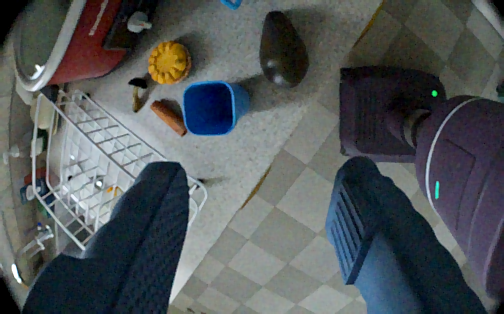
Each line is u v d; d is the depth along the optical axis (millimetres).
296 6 313
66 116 318
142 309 50
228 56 357
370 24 384
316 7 307
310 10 311
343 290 1548
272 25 290
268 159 394
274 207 1449
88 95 430
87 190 490
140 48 380
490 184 214
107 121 441
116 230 57
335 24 310
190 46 363
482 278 202
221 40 351
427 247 59
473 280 1305
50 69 223
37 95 400
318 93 348
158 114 390
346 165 104
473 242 235
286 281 1614
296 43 280
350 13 299
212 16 341
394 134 895
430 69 1024
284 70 282
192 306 1951
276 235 1507
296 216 1438
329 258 1484
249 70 358
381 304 61
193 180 406
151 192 77
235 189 423
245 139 392
